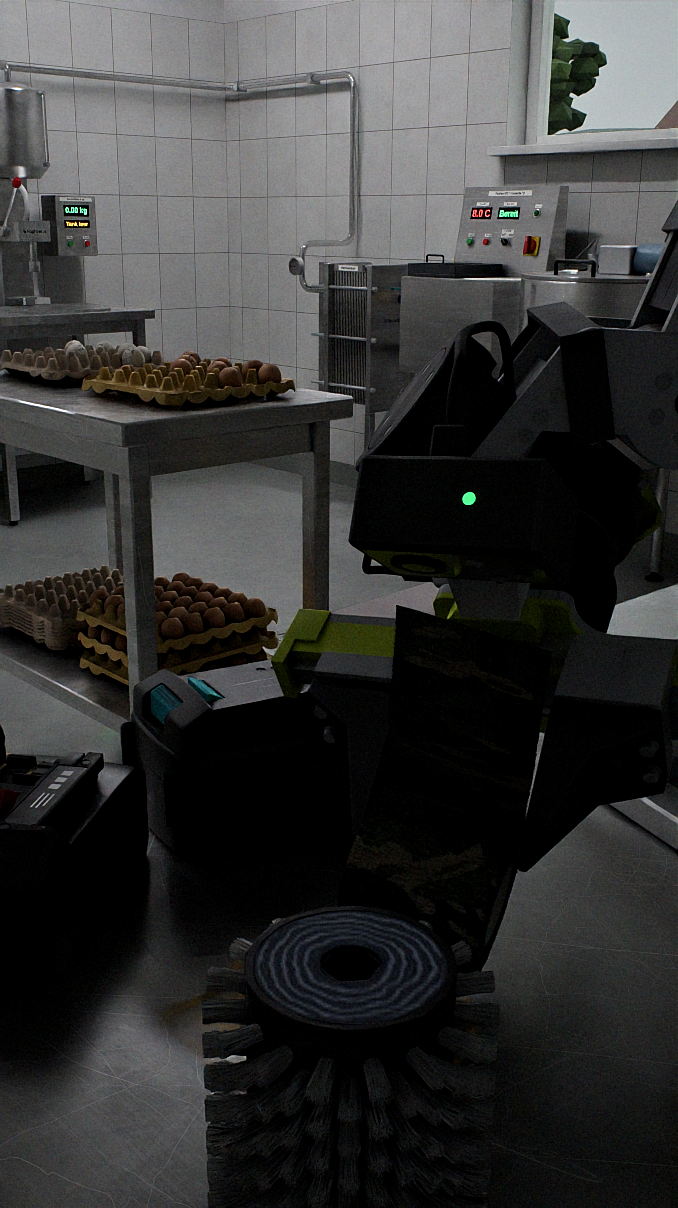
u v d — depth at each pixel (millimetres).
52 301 5242
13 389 2266
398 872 407
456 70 4583
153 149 5402
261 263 5642
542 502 384
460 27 4529
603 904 491
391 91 4842
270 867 517
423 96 4726
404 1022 259
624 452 3685
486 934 430
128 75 5236
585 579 474
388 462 408
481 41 4471
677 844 530
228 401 2137
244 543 4506
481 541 388
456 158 4668
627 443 493
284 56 5251
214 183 5660
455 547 392
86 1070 393
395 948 285
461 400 490
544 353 540
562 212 4208
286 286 5546
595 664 434
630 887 504
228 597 2367
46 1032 411
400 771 441
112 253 5384
